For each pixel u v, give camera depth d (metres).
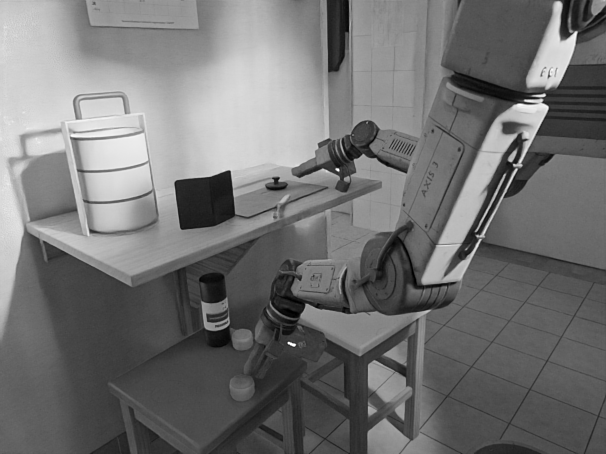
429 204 0.473
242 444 1.378
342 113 3.191
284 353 1.039
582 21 0.372
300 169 1.160
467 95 0.412
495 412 1.463
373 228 3.061
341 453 1.333
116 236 0.922
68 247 0.892
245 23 1.381
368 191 1.230
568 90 0.479
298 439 1.060
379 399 1.539
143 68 1.168
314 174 1.370
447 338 1.859
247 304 1.618
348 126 3.195
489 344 1.810
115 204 0.906
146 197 0.949
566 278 2.314
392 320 1.154
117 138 0.874
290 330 0.837
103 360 1.239
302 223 1.762
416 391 1.311
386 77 2.702
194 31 1.257
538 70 0.375
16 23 0.945
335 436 1.394
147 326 1.324
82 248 0.867
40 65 0.993
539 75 0.383
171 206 1.108
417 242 0.493
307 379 1.364
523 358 1.718
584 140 0.500
